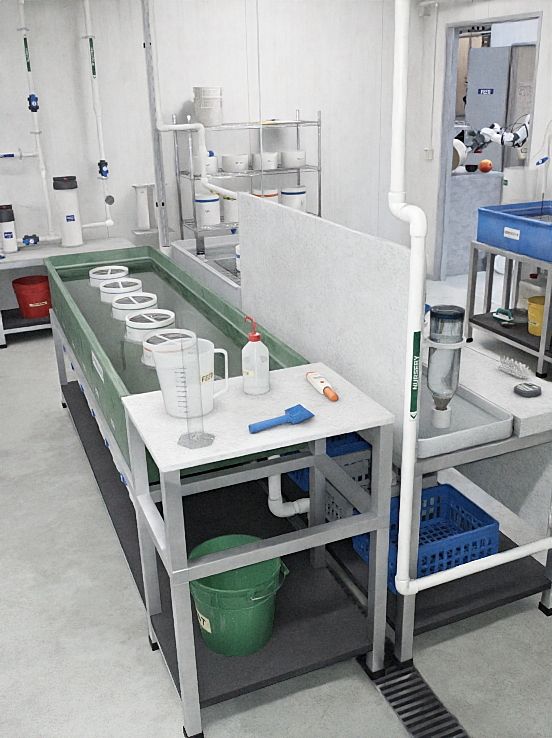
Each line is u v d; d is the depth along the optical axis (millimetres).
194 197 5381
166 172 5661
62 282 3354
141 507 2081
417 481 2014
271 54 5678
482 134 6533
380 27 5951
